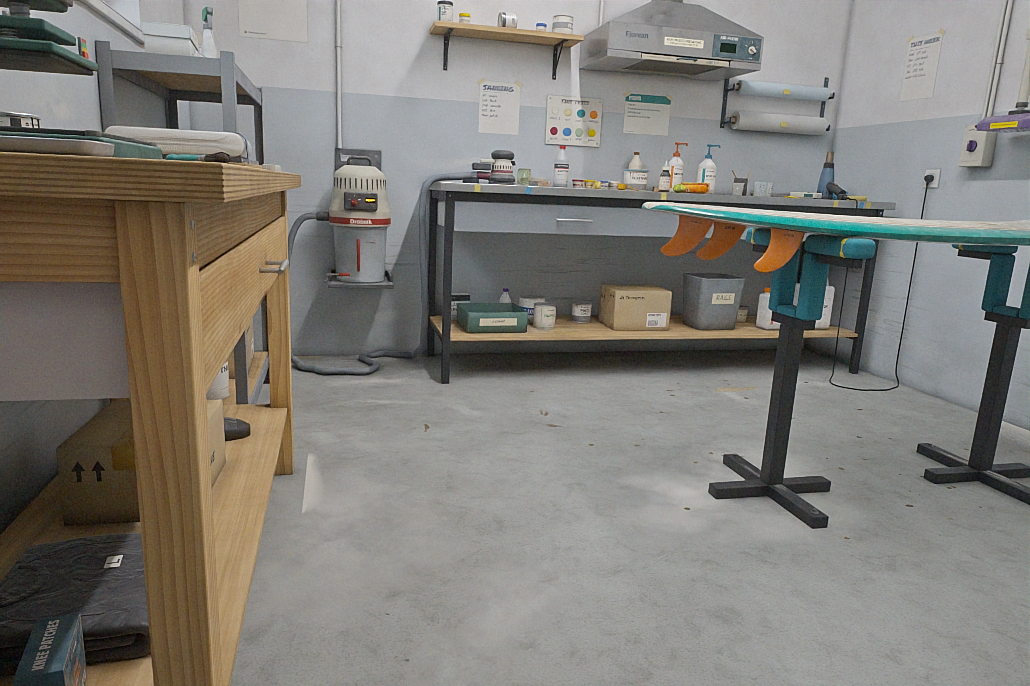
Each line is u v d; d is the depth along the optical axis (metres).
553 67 3.562
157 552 0.725
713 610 1.543
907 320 3.526
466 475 2.203
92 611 0.994
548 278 3.817
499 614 1.494
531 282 3.799
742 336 3.528
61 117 1.712
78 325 0.715
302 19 3.246
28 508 1.412
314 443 2.413
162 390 0.690
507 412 2.838
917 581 1.699
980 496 2.218
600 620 1.489
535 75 3.555
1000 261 2.248
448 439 2.507
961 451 2.620
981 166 3.077
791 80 3.891
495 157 3.110
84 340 0.720
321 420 2.646
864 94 3.794
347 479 2.134
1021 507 2.149
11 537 1.299
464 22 3.257
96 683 0.940
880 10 3.676
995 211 3.048
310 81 3.314
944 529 1.980
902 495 2.199
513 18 3.336
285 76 3.284
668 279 3.988
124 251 0.654
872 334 3.758
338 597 1.529
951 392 3.278
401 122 3.453
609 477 2.237
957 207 3.234
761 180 3.986
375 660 1.333
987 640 1.479
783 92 3.789
